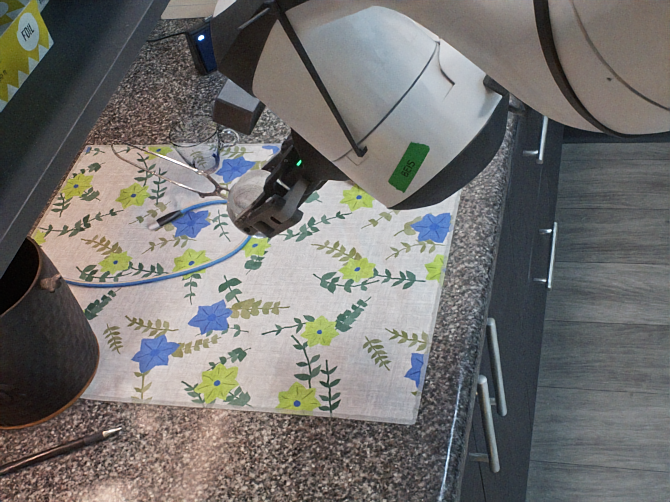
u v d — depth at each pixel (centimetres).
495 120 58.4
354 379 97.8
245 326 105.8
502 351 139.8
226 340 104.9
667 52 31.6
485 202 112.0
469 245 107.7
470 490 114.8
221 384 100.7
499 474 139.5
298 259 111.6
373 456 91.0
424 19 41.8
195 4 154.0
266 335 104.3
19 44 91.9
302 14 49.8
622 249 225.8
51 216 126.3
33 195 80.2
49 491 95.5
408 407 94.1
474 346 98.2
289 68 54.4
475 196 113.1
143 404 101.0
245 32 53.6
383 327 101.8
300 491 89.9
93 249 120.0
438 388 94.9
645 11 31.1
